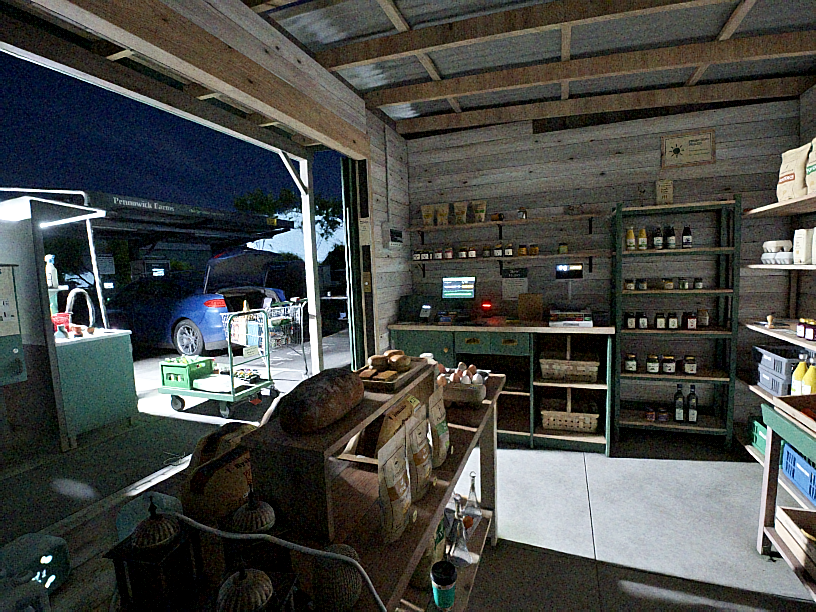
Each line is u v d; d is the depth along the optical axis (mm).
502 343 2738
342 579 550
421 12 1976
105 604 575
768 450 1585
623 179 2875
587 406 3107
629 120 2888
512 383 2894
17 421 3264
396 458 737
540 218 2956
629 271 2923
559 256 2914
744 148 2577
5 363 2657
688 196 2731
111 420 3277
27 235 2878
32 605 465
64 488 2405
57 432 2925
